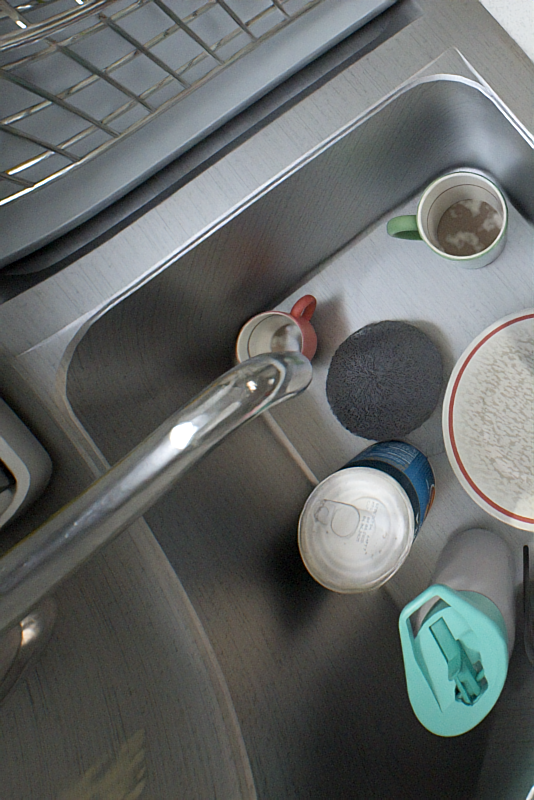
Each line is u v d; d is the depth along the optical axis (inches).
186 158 16.33
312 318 22.16
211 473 16.91
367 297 22.38
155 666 13.56
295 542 17.89
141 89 16.25
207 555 14.91
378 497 16.90
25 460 13.62
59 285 15.20
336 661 16.24
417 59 16.82
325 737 14.92
